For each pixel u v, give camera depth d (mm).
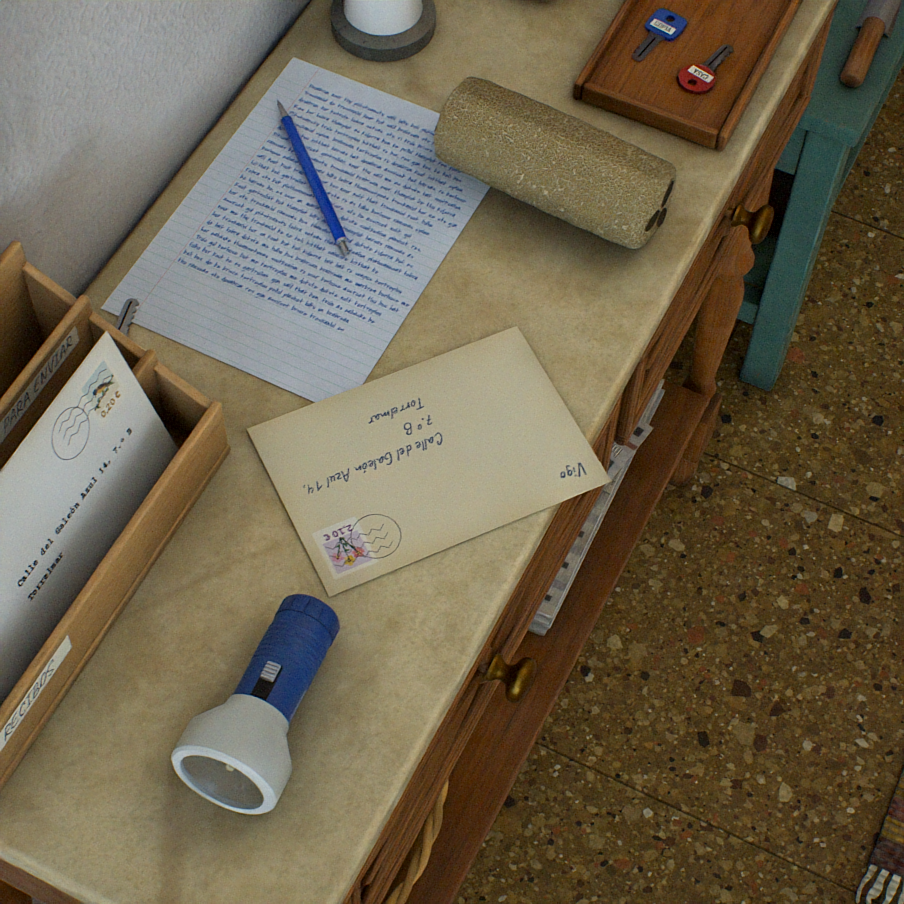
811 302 2076
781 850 1715
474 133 1074
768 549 1896
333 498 991
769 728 1784
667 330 1185
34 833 885
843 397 2004
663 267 1086
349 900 933
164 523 959
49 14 915
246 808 883
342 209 1105
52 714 920
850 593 1869
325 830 889
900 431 1980
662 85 1162
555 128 1064
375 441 1012
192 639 945
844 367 2026
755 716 1791
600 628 1841
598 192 1051
